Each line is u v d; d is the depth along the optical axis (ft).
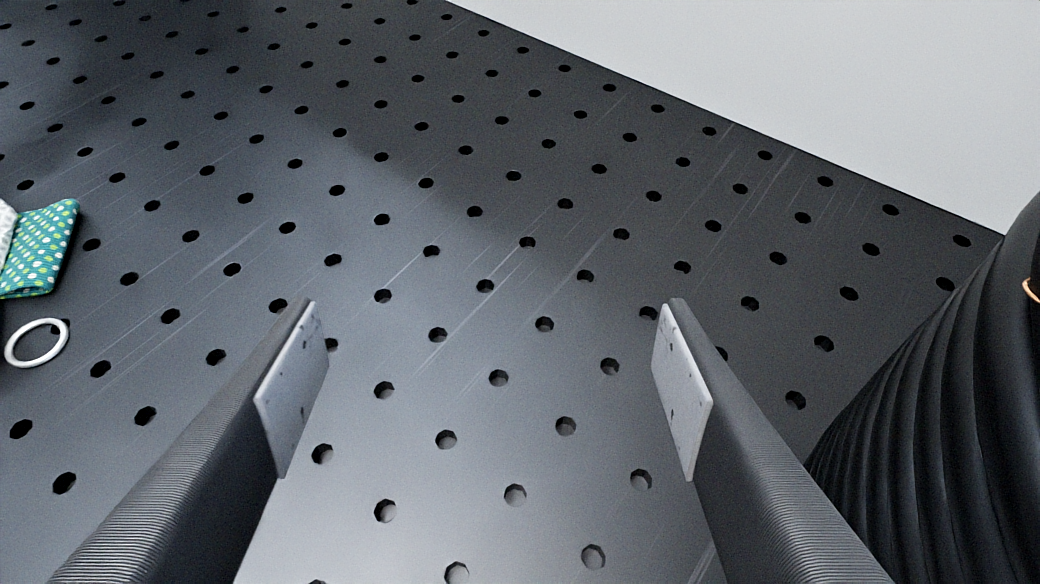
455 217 1.396
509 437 1.065
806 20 1.319
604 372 1.189
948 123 1.276
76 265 1.309
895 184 1.443
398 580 0.923
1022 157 1.230
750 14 1.389
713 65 1.538
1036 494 0.308
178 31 1.895
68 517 0.981
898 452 0.469
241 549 0.265
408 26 1.913
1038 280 0.353
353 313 1.230
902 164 1.399
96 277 1.288
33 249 1.277
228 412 0.263
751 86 1.510
